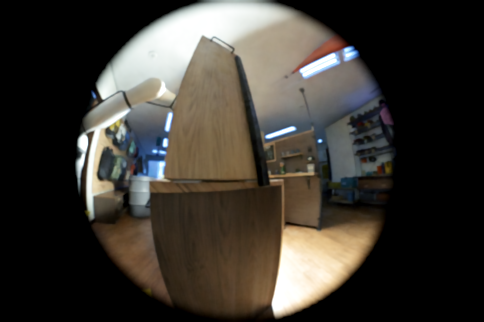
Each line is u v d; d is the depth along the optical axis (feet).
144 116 7.621
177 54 3.310
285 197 5.958
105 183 4.311
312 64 3.709
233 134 1.086
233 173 0.942
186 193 0.736
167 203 0.638
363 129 5.160
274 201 1.412
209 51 1.342
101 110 0.647
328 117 8.064
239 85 1.510
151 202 0.572
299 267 2.175
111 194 4.120
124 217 4.545
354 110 6.119
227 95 1.229
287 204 5.788
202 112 0.916
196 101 0.906
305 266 2.144
